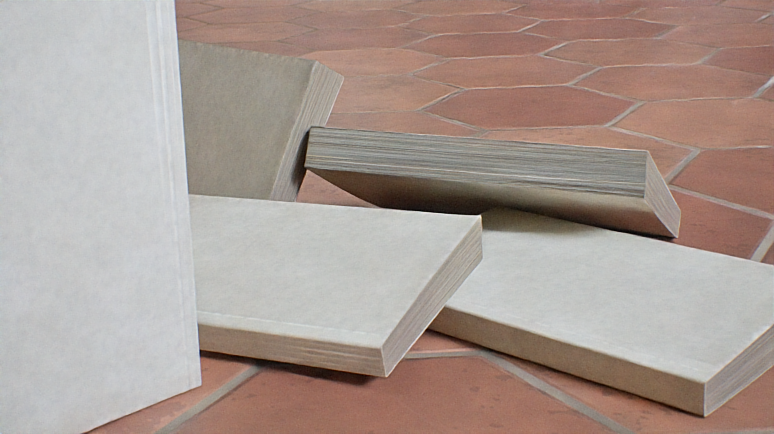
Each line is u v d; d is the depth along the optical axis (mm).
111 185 414
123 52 405
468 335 495
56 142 394
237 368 480
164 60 418
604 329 465
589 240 550
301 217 554
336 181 617
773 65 1082
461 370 471
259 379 470
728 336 450
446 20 1438
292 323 471
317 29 1402
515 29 1348
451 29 1365
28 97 383
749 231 626
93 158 406
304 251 522
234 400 452
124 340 433
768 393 443
